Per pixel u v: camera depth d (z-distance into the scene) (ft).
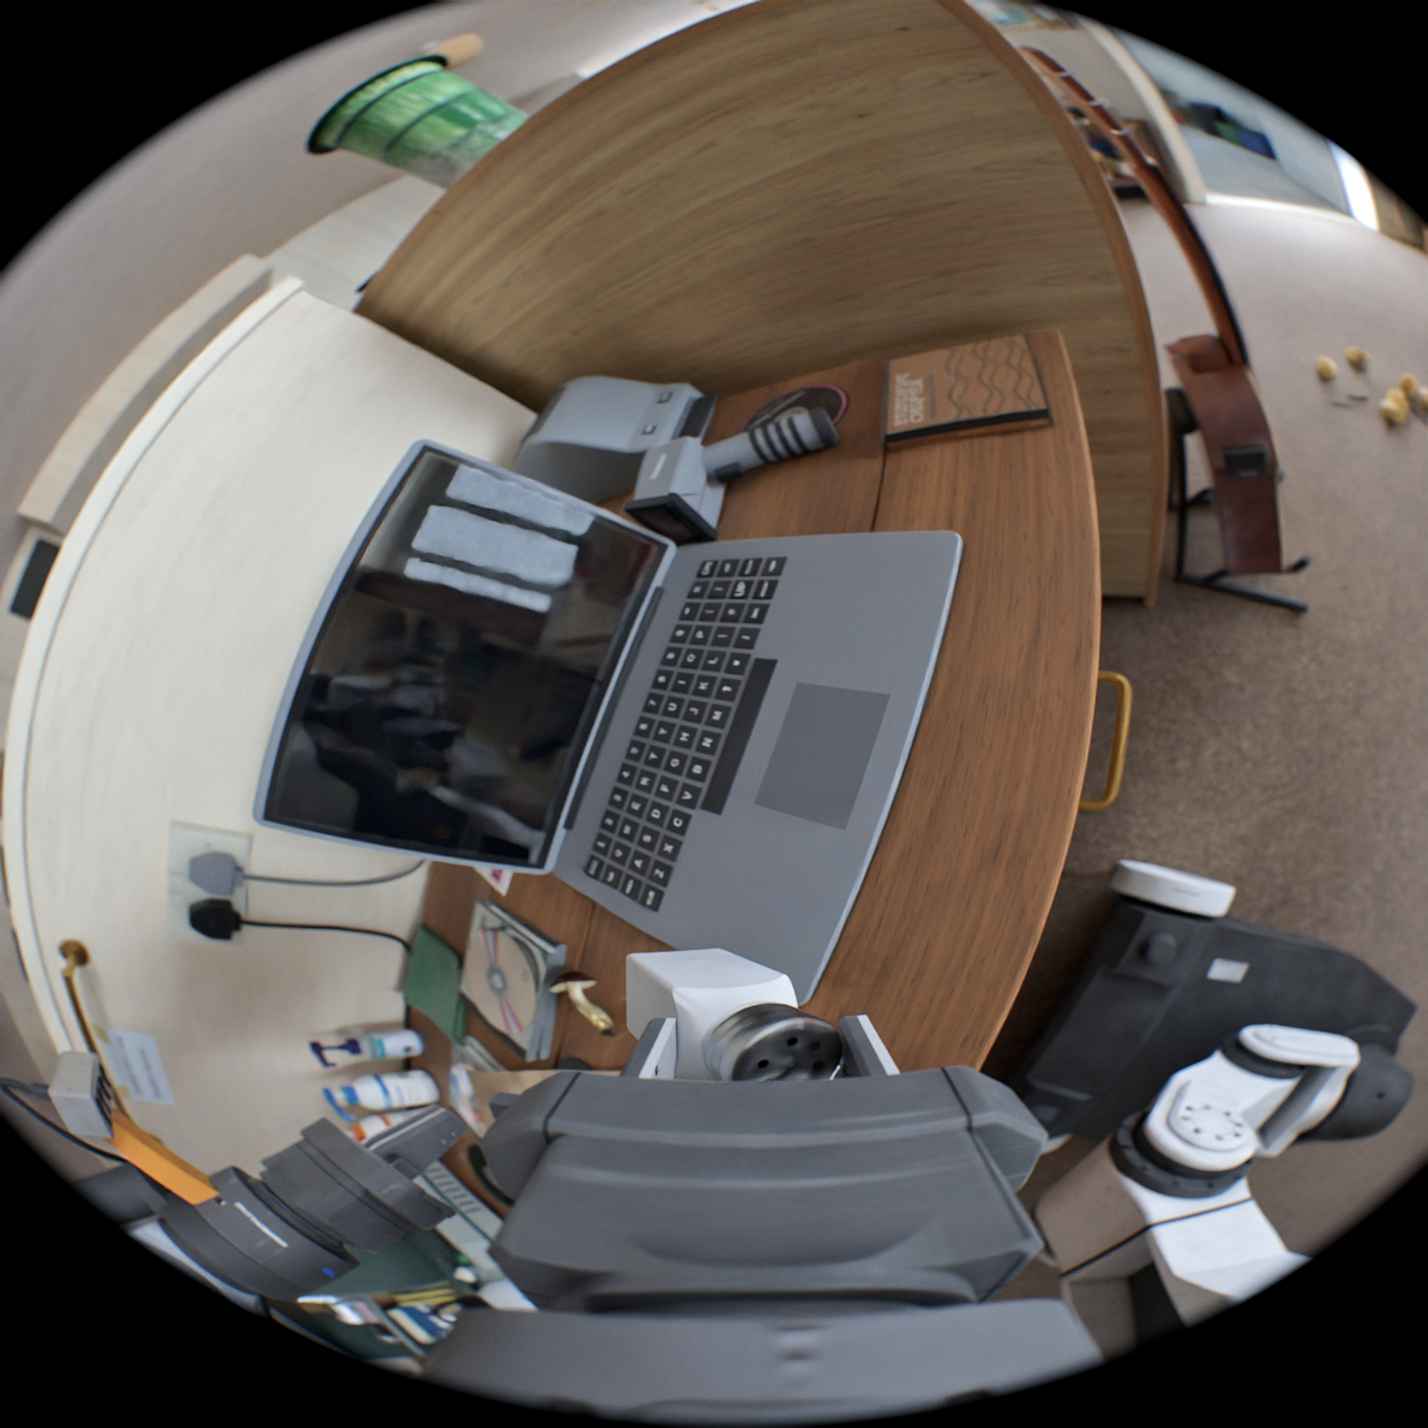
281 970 1.271
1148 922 1.690
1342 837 1.572
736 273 1.144
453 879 1.642
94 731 0.833
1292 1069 0.732
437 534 1.037
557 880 1.319
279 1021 1.201
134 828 0.927
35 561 3.022
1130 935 1.726
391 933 1.657
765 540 1.226
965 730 0.862
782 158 0.650
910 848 0.847
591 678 1.292
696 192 0.808
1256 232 1.843
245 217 2.177
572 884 1.219
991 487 0.969
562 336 1.524
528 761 1.213
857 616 1.011
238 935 1.104
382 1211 0.289
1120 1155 0.559
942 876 0.797
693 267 1.133
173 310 2.913
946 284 1.025
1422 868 1.107
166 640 1.028
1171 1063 1.367
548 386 1.864
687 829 1.073
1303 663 1.984
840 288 1.144
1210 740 2.263
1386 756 1.498
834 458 1.254
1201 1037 1.350
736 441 1.270
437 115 0.492
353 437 1.389
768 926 0.894
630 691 1.319
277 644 1.337
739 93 0.409
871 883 0.862
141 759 0.971
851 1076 0.375
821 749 0.961
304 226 4.026
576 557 1.237
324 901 1.459
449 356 1.644
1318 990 1.073
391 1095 1.223
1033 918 0.687
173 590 1.024
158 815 1.005
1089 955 2.009
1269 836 1.878
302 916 1.382
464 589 1.090
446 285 1.195
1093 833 2.517
